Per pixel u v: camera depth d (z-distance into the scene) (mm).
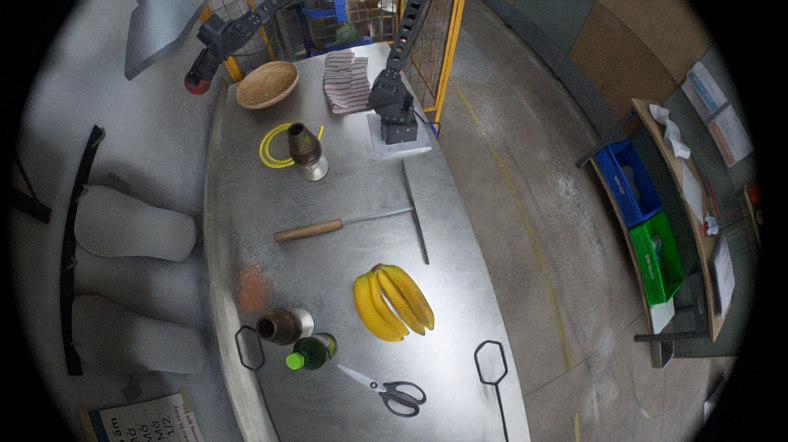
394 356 546
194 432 324
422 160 708
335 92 776
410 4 347
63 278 162
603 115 1611
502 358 533
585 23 1305
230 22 415
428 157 711
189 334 409
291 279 608
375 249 629
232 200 682
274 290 599
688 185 740
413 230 643
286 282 605
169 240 429
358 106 774
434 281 601
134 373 238
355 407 505
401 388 520
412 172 696
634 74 1096
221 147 750
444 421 487
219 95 767
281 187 690
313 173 688
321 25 1104
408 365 538
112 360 199
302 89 819
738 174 407
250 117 787
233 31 392
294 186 690
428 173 694
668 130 823
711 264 553
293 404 504
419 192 676
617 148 1424
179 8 266
